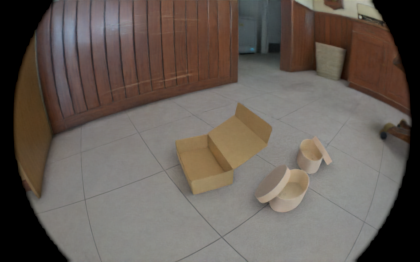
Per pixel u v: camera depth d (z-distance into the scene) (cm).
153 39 107.3
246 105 116.7
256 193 50.1
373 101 134.9
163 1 99.0
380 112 109.2
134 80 110.6
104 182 55.6
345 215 38.9
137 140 81.4
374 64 130.9
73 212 40.3
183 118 101.3
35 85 61.0
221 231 41.7
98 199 48.0
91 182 54.5
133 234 38.8
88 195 48.6
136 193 52.9
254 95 133.9
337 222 37.6
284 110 109.6
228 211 47.9
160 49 113.2
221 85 156.1
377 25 105.3
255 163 66.7
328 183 53.0
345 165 59.8
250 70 217.0
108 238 35.7
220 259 34.0
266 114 104.5
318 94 141.1
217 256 34.8
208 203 50.7
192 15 115.7
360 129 85.1
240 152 58.8
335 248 29.9
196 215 46.7
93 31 80.5
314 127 89.5
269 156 70.0
